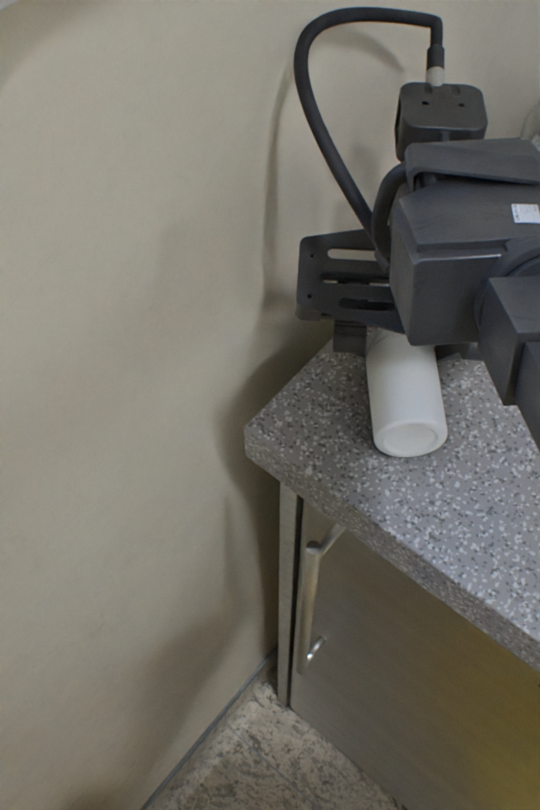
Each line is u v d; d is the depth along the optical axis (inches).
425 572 19.95
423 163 11.76
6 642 20.95
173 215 16.35
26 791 28.55
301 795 49.35
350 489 20.48
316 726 48.69
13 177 12.46
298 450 21.11
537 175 11.76
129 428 19.83
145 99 13.83
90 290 15.55
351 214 23.27
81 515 20.35
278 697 51.82
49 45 11.63
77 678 26.40
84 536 21.13
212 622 35.65
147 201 15.43
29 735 25.82
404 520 20.00
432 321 10.79
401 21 17.63
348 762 50.34
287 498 27.23
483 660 24.69
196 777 49.83
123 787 39.41
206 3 13.71
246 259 19.79
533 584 19.08
